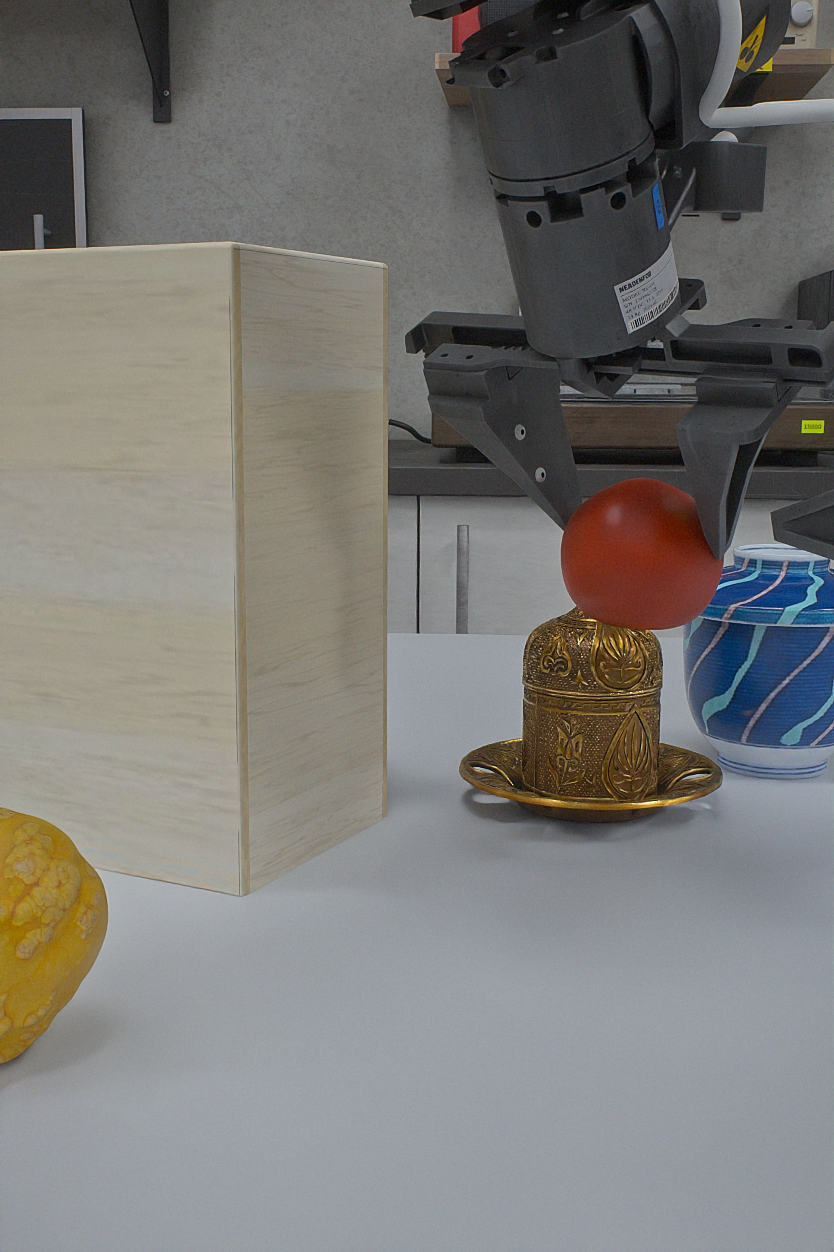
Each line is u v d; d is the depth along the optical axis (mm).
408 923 551
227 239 1974
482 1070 435
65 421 581
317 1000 483
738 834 659
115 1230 353
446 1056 444
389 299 1969
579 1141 395
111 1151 389
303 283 579
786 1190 372
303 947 527
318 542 606
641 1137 397
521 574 1464
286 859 604
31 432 590
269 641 579
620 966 512
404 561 1472
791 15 1682
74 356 574
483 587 1470
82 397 575
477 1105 414
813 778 750
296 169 1950
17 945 416
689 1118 408
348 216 1955
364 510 638
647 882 596
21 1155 387
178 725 578
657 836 655
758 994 489
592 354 514
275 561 578
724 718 739
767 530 1436
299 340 580
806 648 715
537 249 497
